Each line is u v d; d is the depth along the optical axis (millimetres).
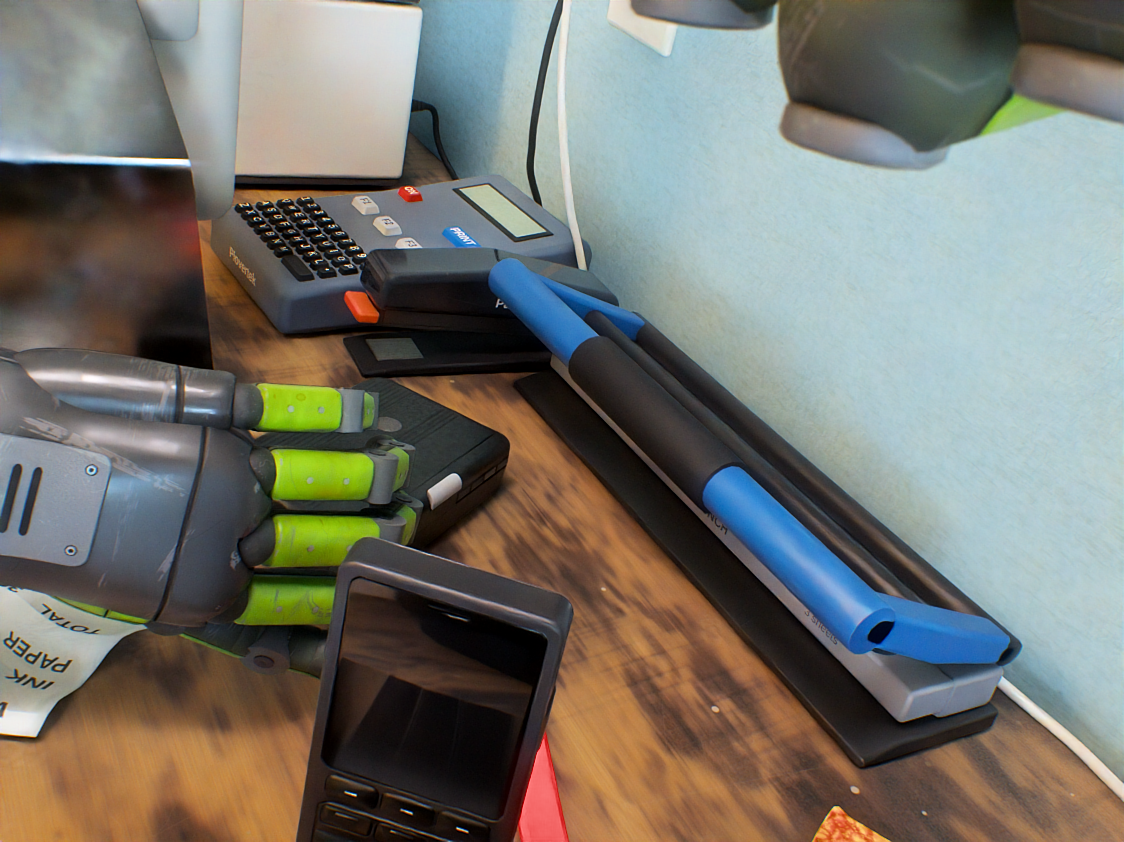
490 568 522
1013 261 527
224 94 534
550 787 416
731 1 77
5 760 394
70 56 467
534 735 279
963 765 478
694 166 708
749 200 669
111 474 350
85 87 470
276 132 804
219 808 392
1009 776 479
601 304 641
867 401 606
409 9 804
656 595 529
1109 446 497
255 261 669
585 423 626
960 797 463
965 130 67
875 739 467
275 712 430
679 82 714
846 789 454
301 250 676
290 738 421
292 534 376
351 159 839
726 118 680
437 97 991
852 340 611
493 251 662
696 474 476
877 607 415
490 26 903
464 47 942
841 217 610
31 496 345
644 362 595
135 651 442
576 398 645
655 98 735
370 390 571
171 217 499
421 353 660
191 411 358
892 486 598
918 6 62
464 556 525
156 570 359
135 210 491
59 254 486
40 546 350
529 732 279
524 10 859
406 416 557
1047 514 524
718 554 547
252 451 367
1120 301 487
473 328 661
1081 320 502
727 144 681
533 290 583
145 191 488
